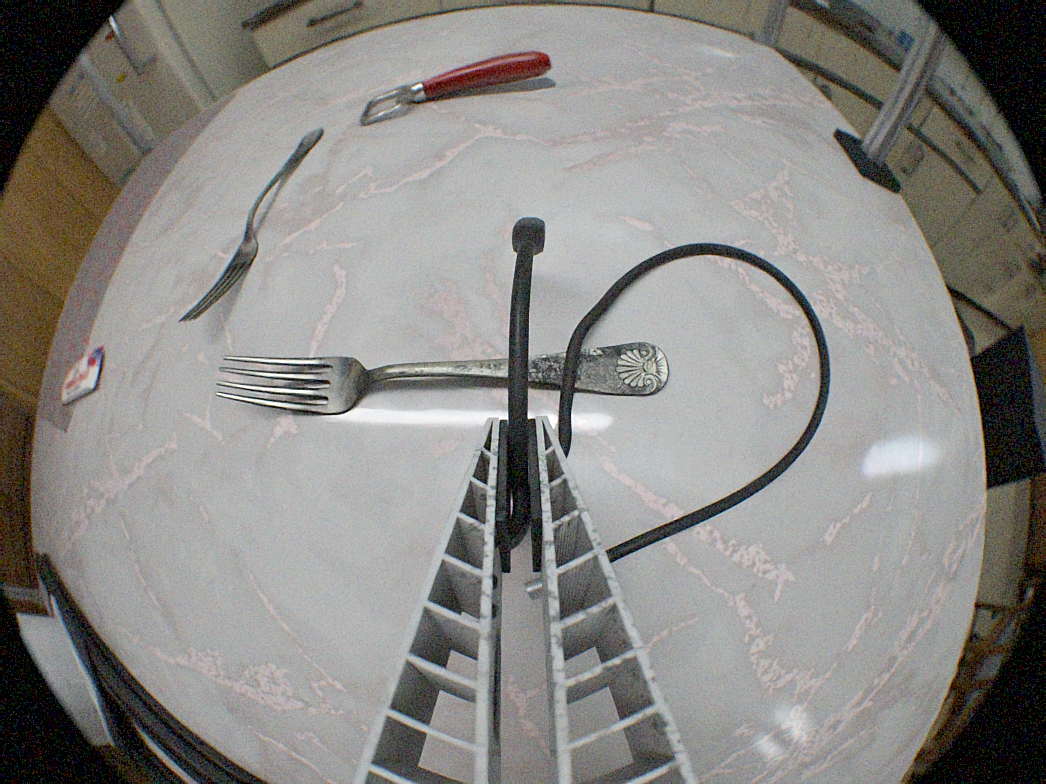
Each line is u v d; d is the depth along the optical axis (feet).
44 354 1.238
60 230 1.119
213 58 1.244
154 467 0.470
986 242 1.424
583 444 0.437
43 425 0.587
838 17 0.678
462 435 0.450
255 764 0.280
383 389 0.476
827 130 0.640
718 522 0.394
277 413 0.479
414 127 0.660
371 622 0.385
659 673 0.342
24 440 0.634
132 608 0.374
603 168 0.573
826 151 0.601
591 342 0.474
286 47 1.442
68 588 0.362
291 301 0.537
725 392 0.441
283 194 0.639
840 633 0.314
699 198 0.542
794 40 1.118
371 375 0.448
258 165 0.709
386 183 0.602
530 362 0.447
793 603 0.346
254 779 0.251
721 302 0.480
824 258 0.496
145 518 0.439
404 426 0.459
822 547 0.363
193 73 1.146
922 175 1.493
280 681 0.353
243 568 0.410
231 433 0.476
